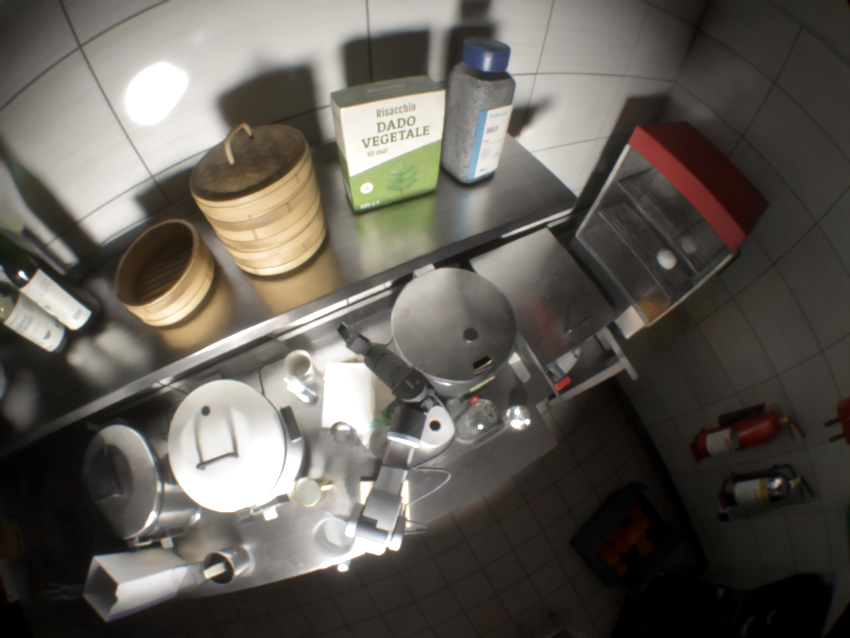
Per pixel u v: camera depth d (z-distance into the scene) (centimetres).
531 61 53.8
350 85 46.1
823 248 41.0
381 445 81.9
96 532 72.4
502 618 117.0
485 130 41.9
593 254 105.4
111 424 71.0
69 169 30.9
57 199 32.6
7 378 33.8
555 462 160.1
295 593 126.7
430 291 86.8
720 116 63.3
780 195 52.9
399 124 37.2
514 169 53.9
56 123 24.6
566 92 64.8
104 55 22.7
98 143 31.5
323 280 42.7
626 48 56.0
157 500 61.2
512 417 94.0
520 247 112.1
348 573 134.1
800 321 55.3
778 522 57.5
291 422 79.3
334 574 133.6
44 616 72.1
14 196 26.3
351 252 44.9
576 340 94.3
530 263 108.7
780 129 43.1
